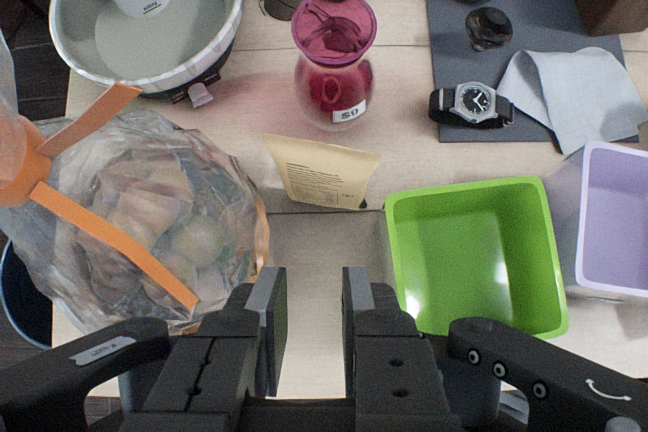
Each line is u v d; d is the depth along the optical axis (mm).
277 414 76
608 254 482
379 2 547
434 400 68
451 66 529
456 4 541
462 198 422
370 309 114
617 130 510
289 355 488
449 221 491
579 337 483
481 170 513
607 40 531
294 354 488
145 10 495
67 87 1350
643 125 517
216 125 527
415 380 74
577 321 485
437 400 68
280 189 514
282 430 72
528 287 436
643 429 67
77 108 535
